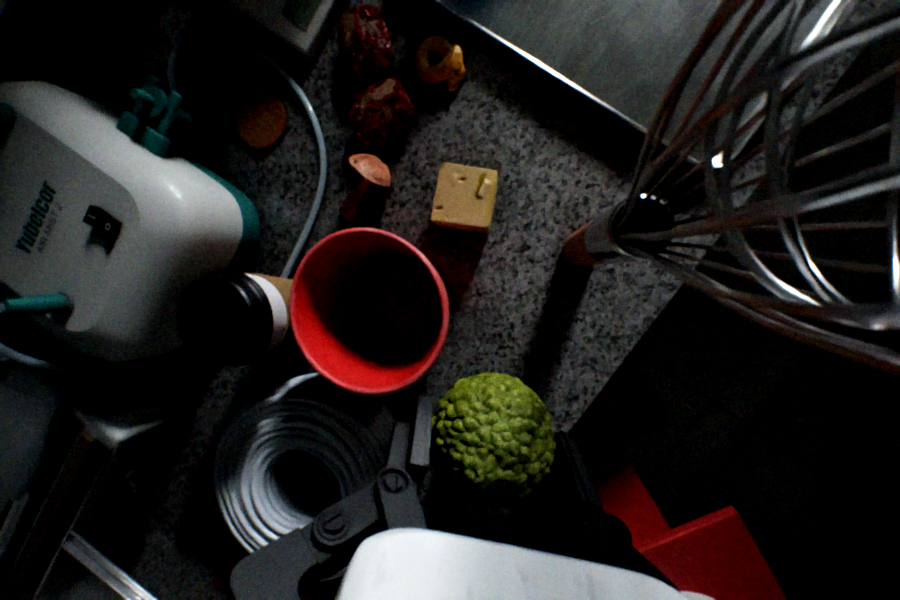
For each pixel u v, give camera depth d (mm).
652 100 284
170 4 338
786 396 1117
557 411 322
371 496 121
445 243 322
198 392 373
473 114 308
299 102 329
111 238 258
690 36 276
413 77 312
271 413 301
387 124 300
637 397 1169
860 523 1121
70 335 272
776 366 1113
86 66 330
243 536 318
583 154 299
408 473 127
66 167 257
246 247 321
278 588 94
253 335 239
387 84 297
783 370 1111
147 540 400
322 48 321
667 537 368
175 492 389
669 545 366
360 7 293
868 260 1052
